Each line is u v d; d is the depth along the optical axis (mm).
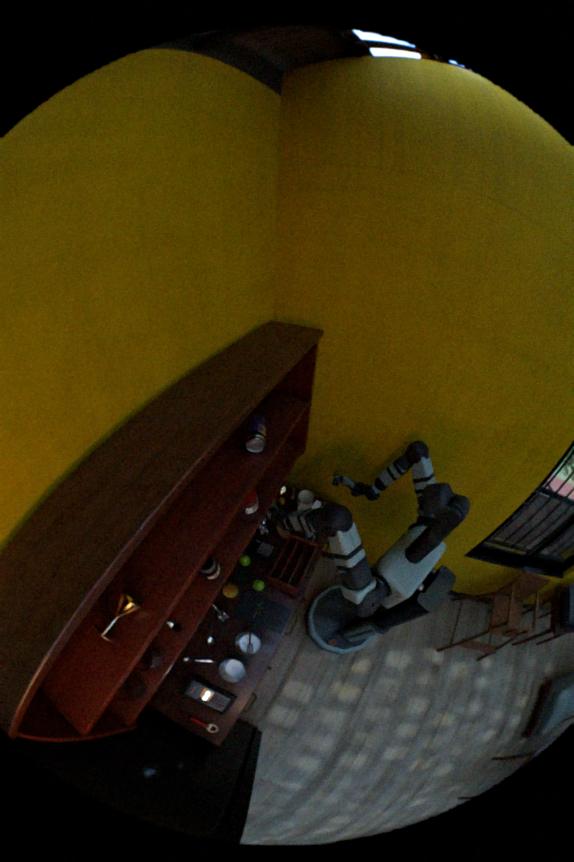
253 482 715
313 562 1151
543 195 212
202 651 806
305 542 1108
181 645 553
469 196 388
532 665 862
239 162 424
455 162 326
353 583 651
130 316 404
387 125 324
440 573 712
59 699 186
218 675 733
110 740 222
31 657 122
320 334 816
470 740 523
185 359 598
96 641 346
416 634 1473
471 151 263
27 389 258
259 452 800
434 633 1450
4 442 233
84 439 392
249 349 699
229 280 634
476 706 809
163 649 533
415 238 566
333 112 342
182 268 469
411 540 773
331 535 681
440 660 1260
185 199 373
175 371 580
